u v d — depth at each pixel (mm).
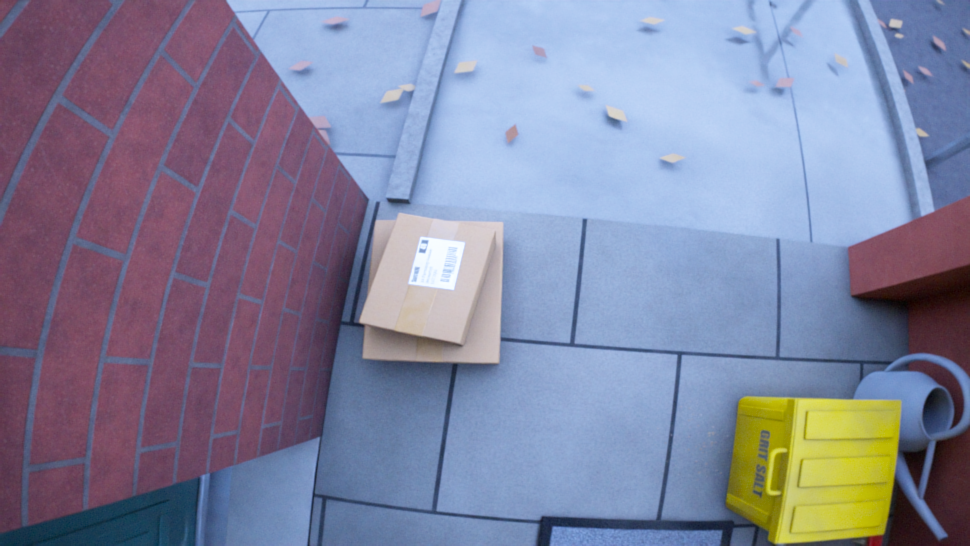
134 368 427
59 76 286
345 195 988
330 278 971
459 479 973
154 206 437
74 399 345
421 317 840
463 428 1004
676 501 959
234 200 586
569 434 1002
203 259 537
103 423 380
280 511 945
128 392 418
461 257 869
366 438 995
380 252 965
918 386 854
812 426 762
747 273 1101
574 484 971
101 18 306
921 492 788
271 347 741
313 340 916
